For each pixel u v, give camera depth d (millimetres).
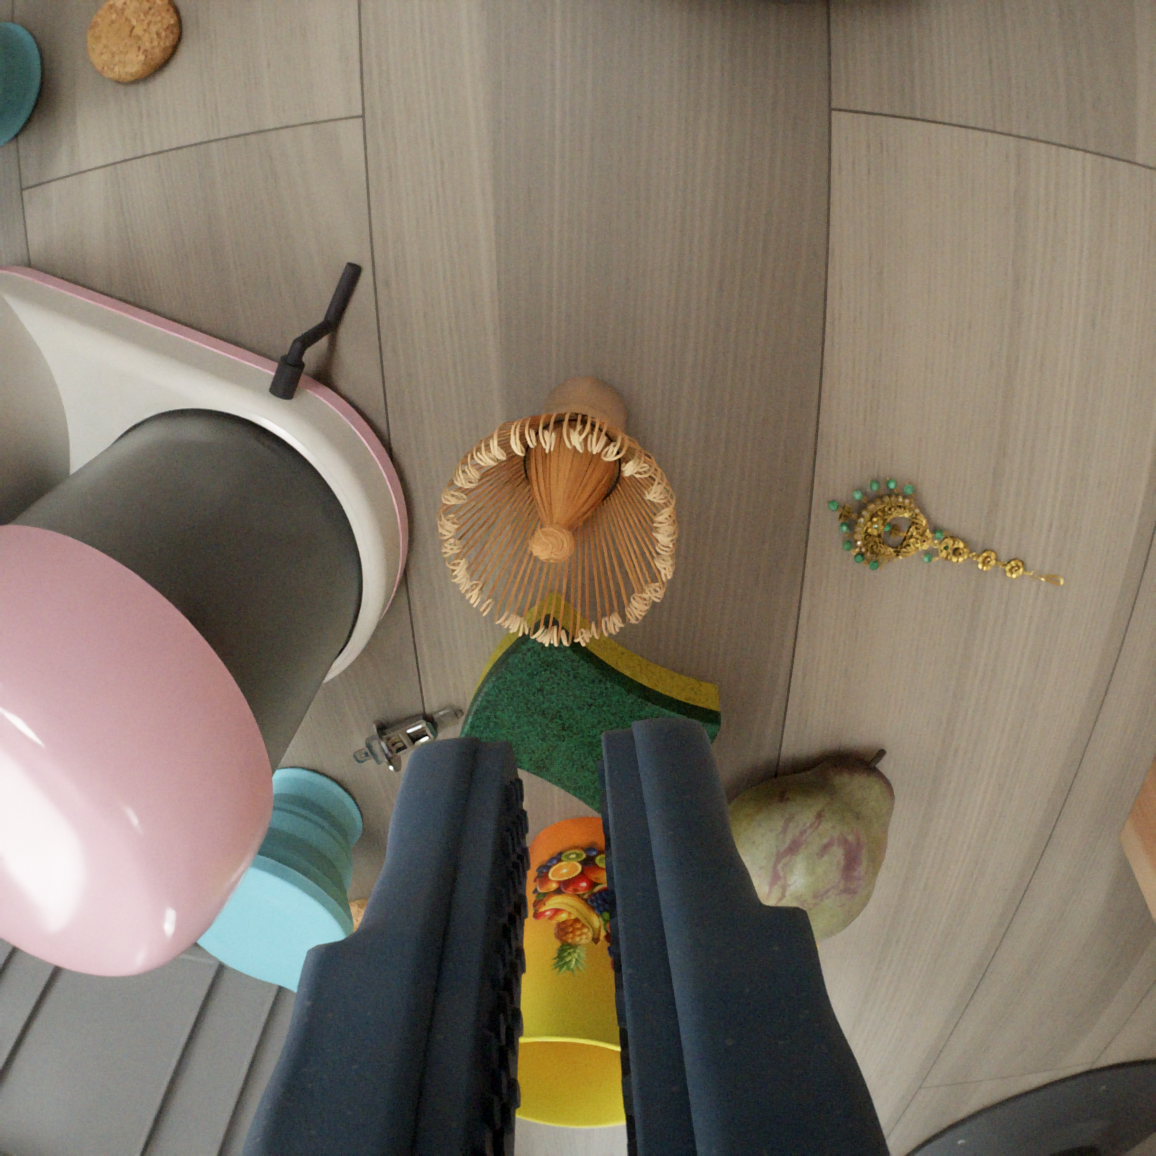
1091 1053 493
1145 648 323
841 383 285
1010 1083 513
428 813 79
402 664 363
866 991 453
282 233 276
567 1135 578
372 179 265
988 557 310
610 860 74
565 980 309
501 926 70
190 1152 359
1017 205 244
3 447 234
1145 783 357
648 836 73
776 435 298
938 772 366
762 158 250
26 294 257
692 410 297
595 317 283
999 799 371
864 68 229
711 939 58
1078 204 239
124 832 158
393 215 271
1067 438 283
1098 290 254
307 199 269
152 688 169
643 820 75
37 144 258
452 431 309
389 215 271
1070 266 251
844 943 430
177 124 256
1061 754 355
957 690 343
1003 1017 465
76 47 238
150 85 247
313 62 244
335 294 281
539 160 258
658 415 299
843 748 363
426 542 333
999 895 405
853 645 337
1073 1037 480
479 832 76
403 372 299
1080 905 407
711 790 79
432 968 58
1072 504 296
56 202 271
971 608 323
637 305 280
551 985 308
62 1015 430
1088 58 211
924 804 376
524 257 275
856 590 325
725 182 256
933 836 386
